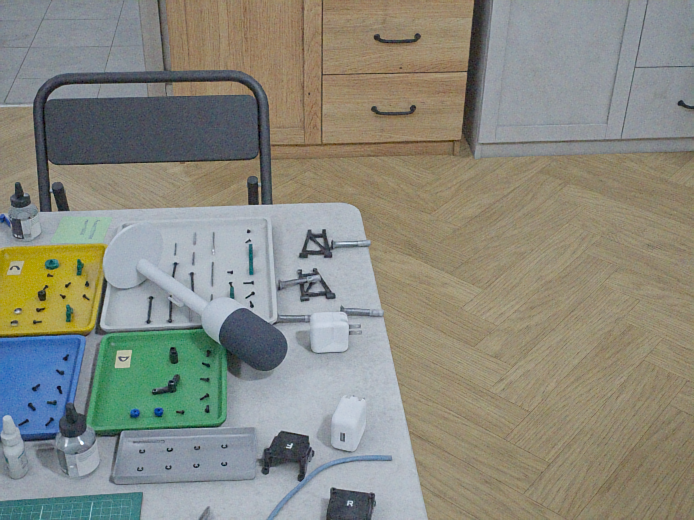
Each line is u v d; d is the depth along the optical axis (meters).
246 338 1.148
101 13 4.411
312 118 3.151
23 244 1.423
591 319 2.539
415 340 2.450
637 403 2.268
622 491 2.037
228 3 2.923
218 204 2.999
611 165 3.269
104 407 1.128
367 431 1.109
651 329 2.509
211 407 1.131
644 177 3.202
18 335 1.222
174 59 2.994
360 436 1.087
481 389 2.298
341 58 3.047
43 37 4.146
